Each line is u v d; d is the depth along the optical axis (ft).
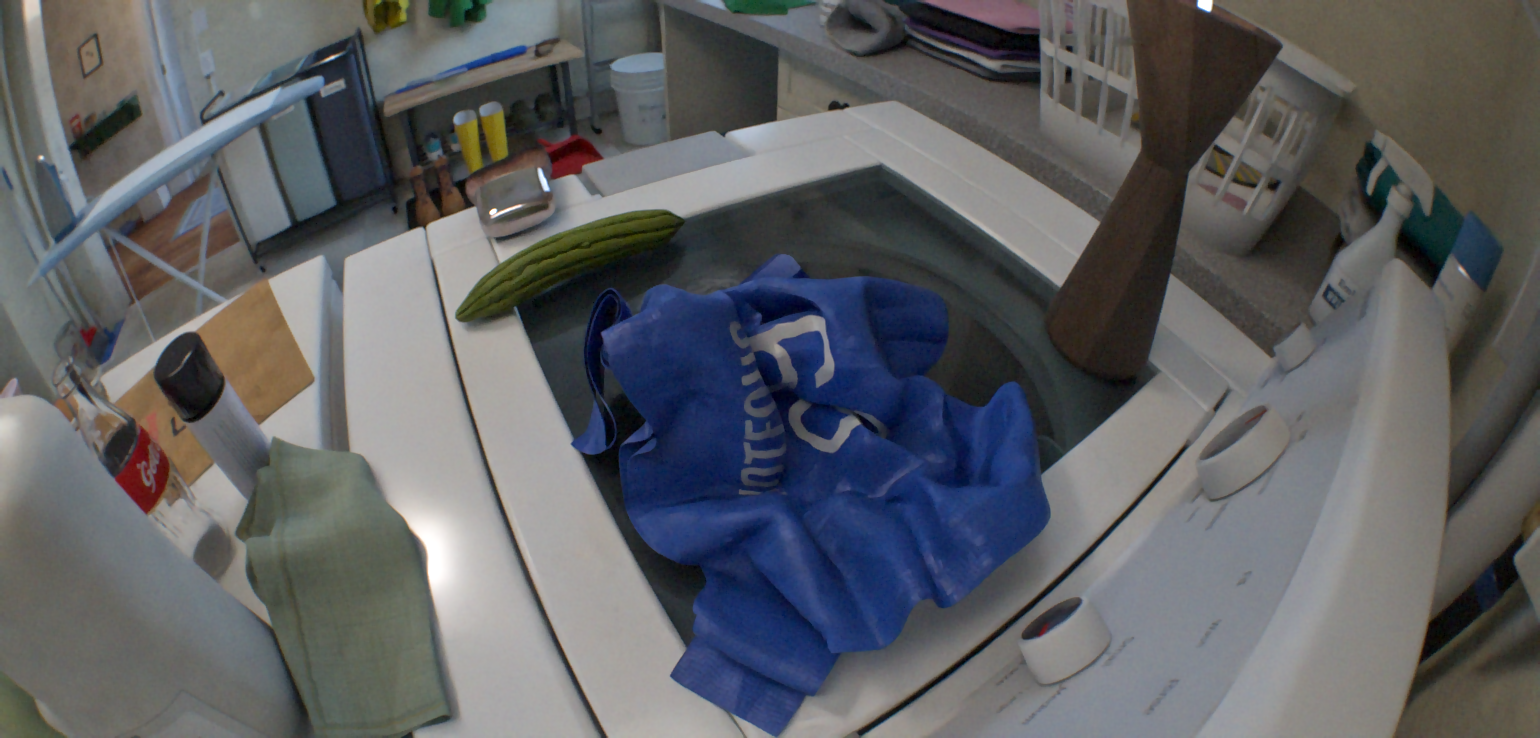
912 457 0.963
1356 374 0.626
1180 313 1.458
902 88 2.685
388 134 7.857
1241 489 0.722
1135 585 0.736
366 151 6.695
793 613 0.853
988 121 2.352
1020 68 2.745
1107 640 0.610
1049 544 0.961
